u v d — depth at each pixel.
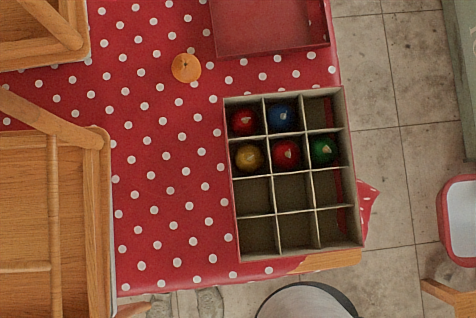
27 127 0.870
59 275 0.601
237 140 0.825
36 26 0.846
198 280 0.854
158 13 0.902
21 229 0.811
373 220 1.638
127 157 0.874
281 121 0.831
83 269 0.810
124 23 0.897
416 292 1.621
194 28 0.903
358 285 1.614
